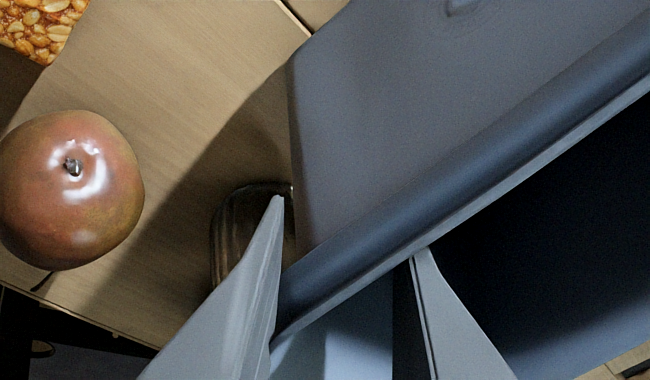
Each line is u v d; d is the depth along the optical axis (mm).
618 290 203
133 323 401
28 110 251
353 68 207
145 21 228
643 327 199
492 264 241
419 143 163
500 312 232
